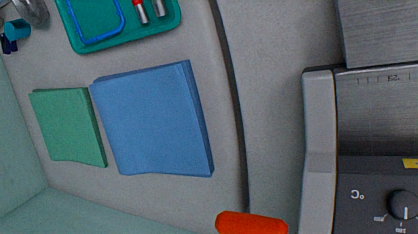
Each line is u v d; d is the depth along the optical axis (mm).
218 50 349
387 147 164
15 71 798
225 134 368
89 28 517
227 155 373
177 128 410
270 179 321
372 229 134
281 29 265
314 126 220
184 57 388
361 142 186
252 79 313
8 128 822
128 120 479
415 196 108
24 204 815
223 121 366
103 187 655
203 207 433
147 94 437
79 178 726
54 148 715
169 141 430
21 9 626
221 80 355
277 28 268
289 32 258
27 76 756
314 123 219
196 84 385
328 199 176
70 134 660
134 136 482
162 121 430
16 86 824
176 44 392
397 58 146
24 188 829
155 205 531
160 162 458
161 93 414
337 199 169
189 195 453
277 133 301
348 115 194
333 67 211
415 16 126
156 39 417
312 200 188
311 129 223
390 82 155
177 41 389
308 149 227
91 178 682
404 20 134
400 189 126
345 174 171
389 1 141
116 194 623
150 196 535
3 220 755
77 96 584
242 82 326
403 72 144
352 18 172
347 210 158
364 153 185
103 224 601
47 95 669
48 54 650
